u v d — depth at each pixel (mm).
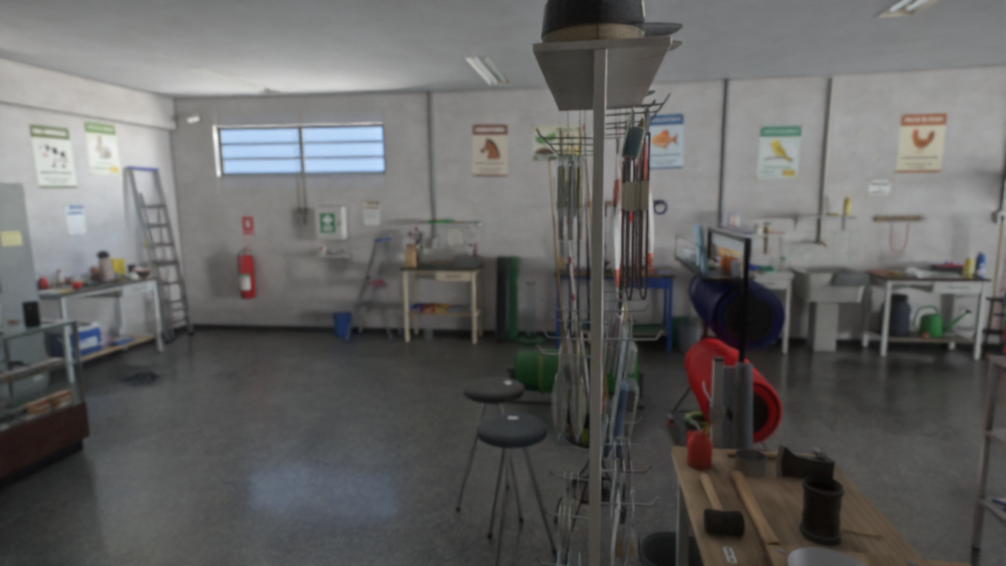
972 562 2819
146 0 3835
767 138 6538
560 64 1159
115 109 6616
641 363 6077
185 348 6911
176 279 7701
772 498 1695
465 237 7201
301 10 4011
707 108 6583
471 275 6811
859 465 3787
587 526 3099
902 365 5957
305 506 3337
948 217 6400
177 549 2961
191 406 4976
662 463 3815
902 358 6206
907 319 6263
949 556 2861
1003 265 6394
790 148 6519
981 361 6089
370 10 4010
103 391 5409
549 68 1194
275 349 6807
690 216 6778
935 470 3726
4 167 5533
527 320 6998
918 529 3082
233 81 6479
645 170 1744
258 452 4054
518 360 4952
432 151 7084
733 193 6674
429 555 2866
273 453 4033
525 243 7104
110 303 6689
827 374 5671
